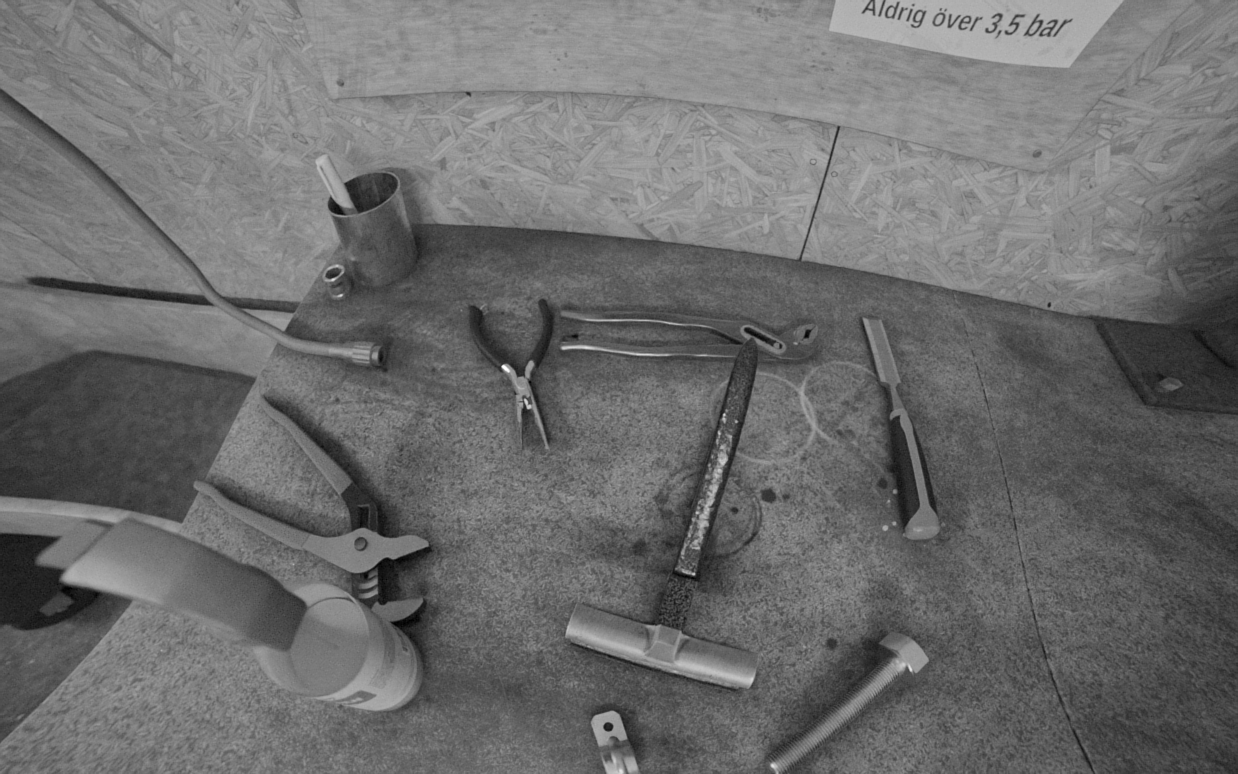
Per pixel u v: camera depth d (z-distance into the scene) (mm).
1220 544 411
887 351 520
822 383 509
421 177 588
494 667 356
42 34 492
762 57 419
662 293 571
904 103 424
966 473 452
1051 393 510
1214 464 460
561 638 372
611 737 326
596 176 567
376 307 555
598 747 325
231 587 165
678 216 596
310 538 390
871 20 372
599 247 612
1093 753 318
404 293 567
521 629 374
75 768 304
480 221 635
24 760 309
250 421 467
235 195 624
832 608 385
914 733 324
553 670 357
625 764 301
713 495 356
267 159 574
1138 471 452
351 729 319
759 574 402
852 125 455
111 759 305
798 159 513
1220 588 388
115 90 521
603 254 605
